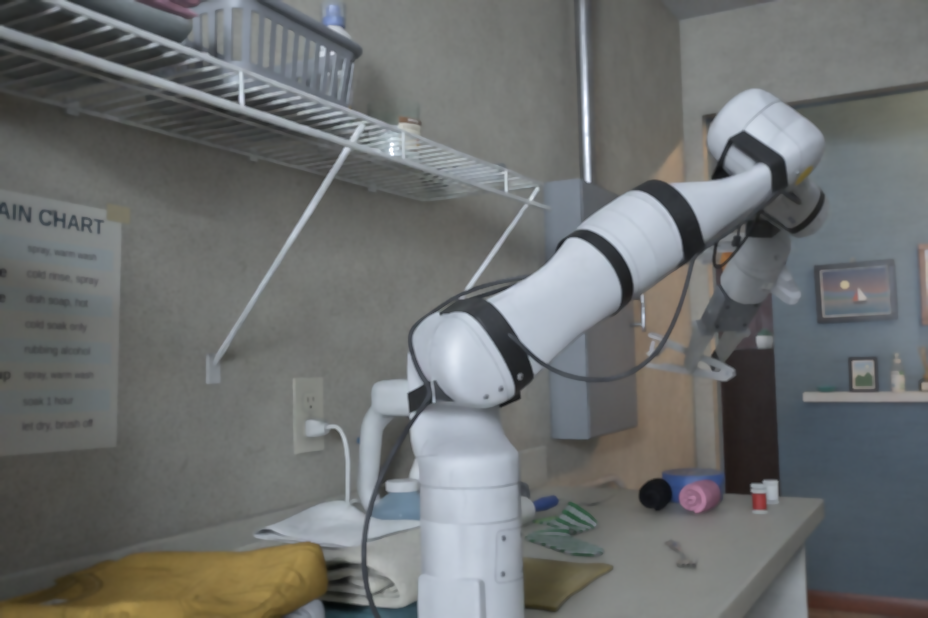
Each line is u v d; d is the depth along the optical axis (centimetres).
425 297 170.6
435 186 157.3
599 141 258.5
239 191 127.8
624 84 280.8
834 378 419.6
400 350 162.2
